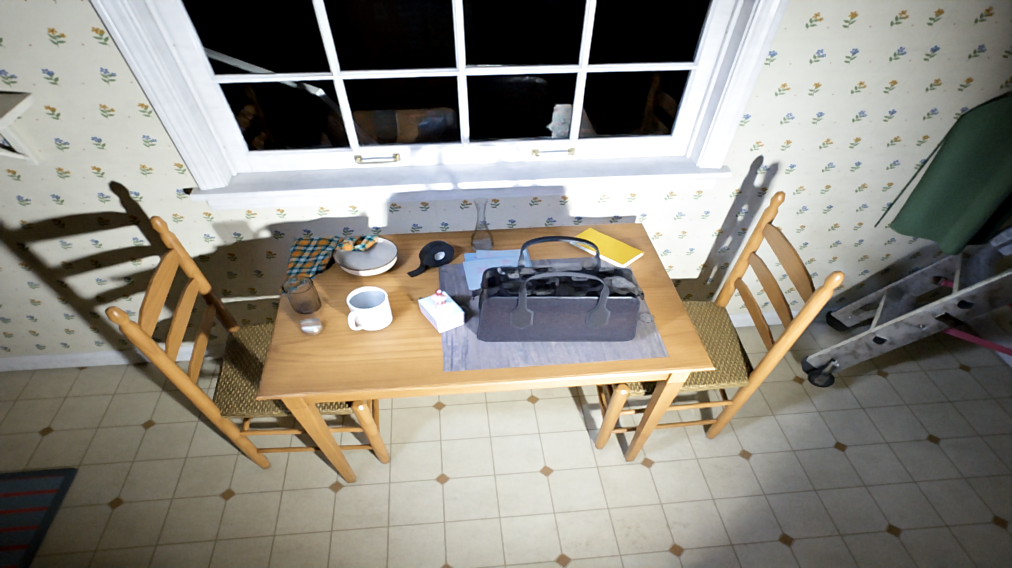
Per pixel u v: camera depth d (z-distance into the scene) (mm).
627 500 1697
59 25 1095
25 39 1111
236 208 1506
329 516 1654
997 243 1760
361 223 1606
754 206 1689
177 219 1532
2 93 1198
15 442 1831
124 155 1349
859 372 2069
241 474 1752
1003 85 1405
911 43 1285
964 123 1479
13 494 1692
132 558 1561
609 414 1603
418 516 1656
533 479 1748
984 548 1597
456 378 1204
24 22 1086
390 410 1936
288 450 1669
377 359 1242
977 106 1451
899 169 1613
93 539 1600
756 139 1478
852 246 1892
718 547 1592
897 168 1609
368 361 1238
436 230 1656
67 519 1643
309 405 1289
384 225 1621
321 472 1760
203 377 2035
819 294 1202
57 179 1389
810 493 1715
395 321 1329
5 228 1505
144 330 1164
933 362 2106
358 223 1605
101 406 1937
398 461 1791
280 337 1288
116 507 1670
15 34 1102
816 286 2072
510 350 1263
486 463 1788
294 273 1447
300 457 1798
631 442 1703
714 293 2050
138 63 1154
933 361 2110
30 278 1673
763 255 1890
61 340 1942
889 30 1254
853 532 1626
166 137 1319
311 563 1553
